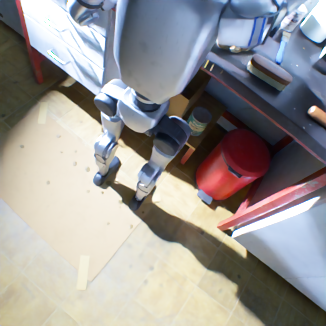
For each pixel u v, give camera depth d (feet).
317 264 3.248
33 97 4.994
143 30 1.521
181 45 1.471
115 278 3.892
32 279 3.603
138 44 1.637
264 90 2.178
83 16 1.905
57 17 3.237
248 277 4.362
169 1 1.301
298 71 2.459
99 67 3.493
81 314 3.550
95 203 4.340
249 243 4.022
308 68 2.536
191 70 1.637
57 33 3.494
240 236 4.046
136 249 4.169
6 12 4.962
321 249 2.981
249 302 4.165
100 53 3.239
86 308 3.602
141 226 4.360
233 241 4.608
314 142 2.079
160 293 3.937
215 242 4.524
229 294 4.158
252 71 2.224
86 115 5.085
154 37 1.519
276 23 1.400
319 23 2.676
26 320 3.349
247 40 1.403
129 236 4.239
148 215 4.475
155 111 2.329
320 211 2.569
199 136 4.570
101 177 4.382
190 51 1.486
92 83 3.859
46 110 4.911
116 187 4.554
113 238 4.150
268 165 3.922
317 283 3.576
